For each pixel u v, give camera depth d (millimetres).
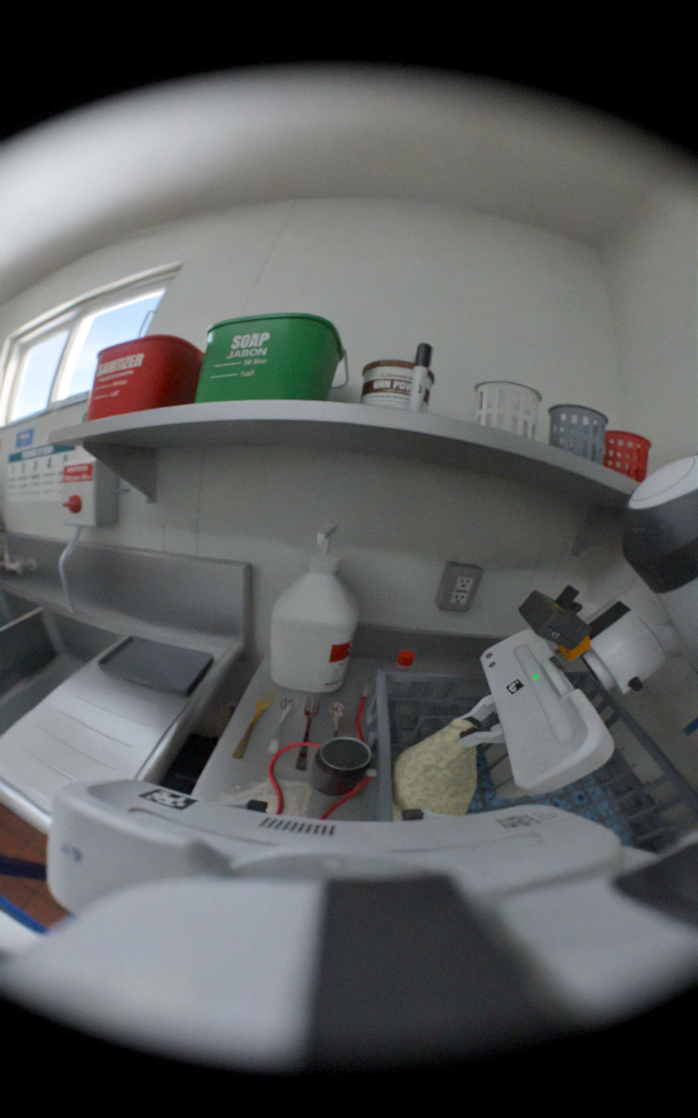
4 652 446
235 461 538
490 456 320
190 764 694
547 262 216
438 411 471
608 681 145
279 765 328
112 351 242
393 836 62
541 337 353
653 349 213
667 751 189
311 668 490
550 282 255
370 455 519
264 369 270
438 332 391
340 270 321
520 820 59
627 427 393
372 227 230
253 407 270
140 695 435
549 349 364
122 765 262
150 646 602
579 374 378
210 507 578
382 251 280
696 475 56
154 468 545
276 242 267
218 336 249
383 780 242
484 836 52
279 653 490
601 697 416
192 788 592
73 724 301
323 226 233
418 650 646
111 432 286
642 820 124
